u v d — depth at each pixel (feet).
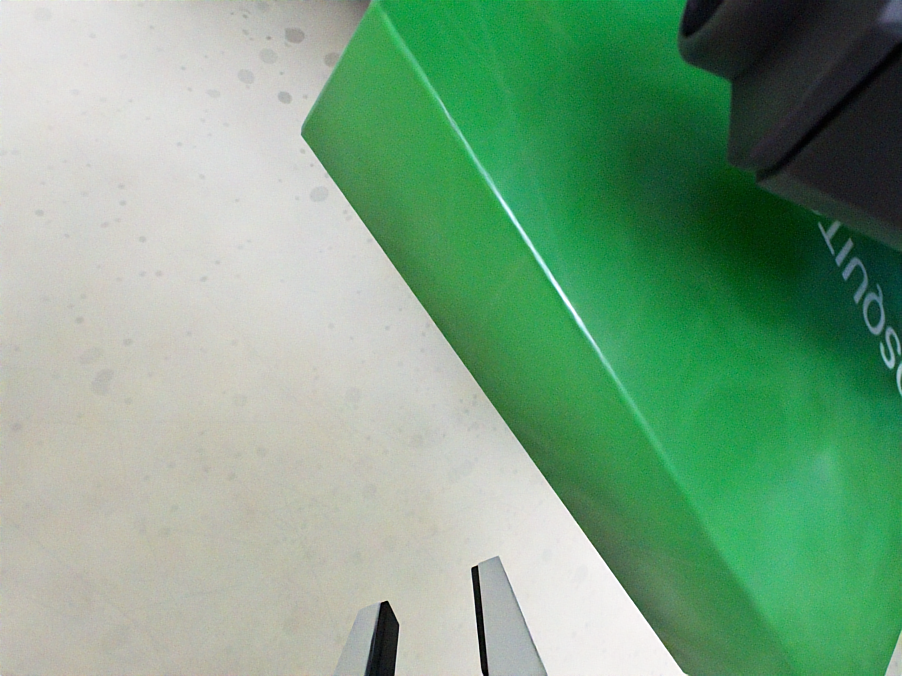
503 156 0.204
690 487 0.236
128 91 0.677
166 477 0.620
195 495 0.629
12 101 0.622
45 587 0.557
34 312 0.595
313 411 0.703
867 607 0.295
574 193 0.220
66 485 0.579
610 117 0.234
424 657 0.707
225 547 0.632
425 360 0.784
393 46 0.189
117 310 0.629
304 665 0.646
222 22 0.745
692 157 0.259
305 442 0.692
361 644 0.383
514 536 0.794
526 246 0.208
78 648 0.559
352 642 0.390
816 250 0.306
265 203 0.725
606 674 0.818
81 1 0.673
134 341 0.631
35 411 0.579
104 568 0.580
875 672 0.293
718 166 0.269
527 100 0.212
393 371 0.760
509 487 0.805
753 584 0.250
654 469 0.239
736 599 0.258
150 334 0.639
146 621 0.588
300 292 0.724
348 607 0.678
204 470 0.638
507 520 0.793
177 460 0.628
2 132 0.612
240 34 0.753
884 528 0.312
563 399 0.255
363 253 0.772
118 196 0.651
